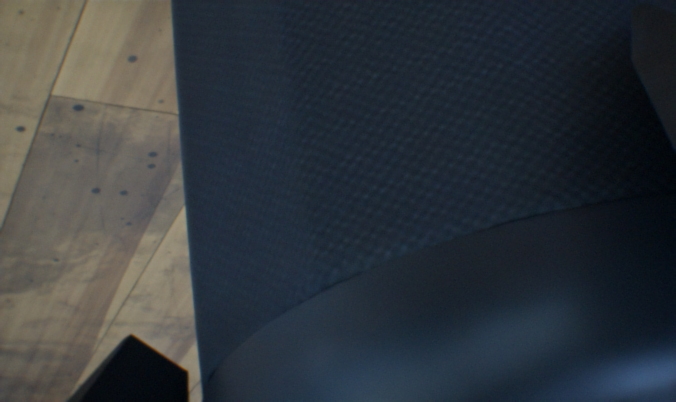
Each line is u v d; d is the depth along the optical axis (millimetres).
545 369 89
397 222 98
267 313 105
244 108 118
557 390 90
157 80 229
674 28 86
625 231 92
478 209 95
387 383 93
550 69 102
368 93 106
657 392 91
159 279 306
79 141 243
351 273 98
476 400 90
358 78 108
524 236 93
